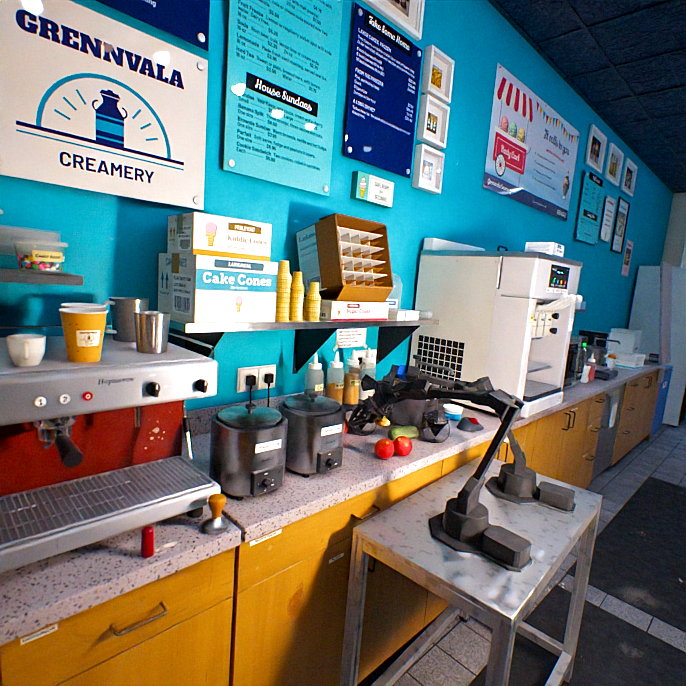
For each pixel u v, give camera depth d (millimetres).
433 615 1910
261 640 1210
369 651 1599
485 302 2159
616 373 3532
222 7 1484
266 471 1214
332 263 1664
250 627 1174
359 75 1919
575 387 3073
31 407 824
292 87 1694
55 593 824
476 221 2829
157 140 1383
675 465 4258
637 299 5759
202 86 1454
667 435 5210
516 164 3060
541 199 3435
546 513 1488
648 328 5688
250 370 1778
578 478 3164
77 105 1222
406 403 1878
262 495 1246
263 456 1213
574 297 2140
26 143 1158
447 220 2601
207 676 1099
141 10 1295
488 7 2552
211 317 1328
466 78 2511
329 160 1877
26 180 1190
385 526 1332
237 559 1116
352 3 1862
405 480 1588
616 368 4072
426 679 1735
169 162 1419
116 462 1136
